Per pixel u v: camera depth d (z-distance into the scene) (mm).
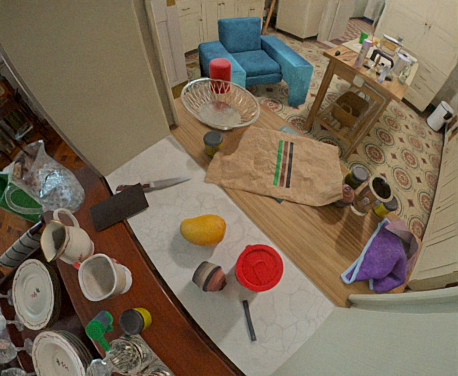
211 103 680
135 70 385
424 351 94
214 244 410
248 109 681
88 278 327
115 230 453
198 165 556
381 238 423
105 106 391
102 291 335
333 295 375
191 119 654
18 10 132
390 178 1575
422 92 1887
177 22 1372
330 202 464
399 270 345
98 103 373
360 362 161
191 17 2157
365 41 929
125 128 475
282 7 2795
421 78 1791
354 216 475
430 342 96
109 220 456
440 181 1382
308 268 411
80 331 405
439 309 137
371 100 1865
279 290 386
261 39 2004
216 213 480
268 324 348
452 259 686
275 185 519
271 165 552
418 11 1276
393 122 2009
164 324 346
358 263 399
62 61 256
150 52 406
